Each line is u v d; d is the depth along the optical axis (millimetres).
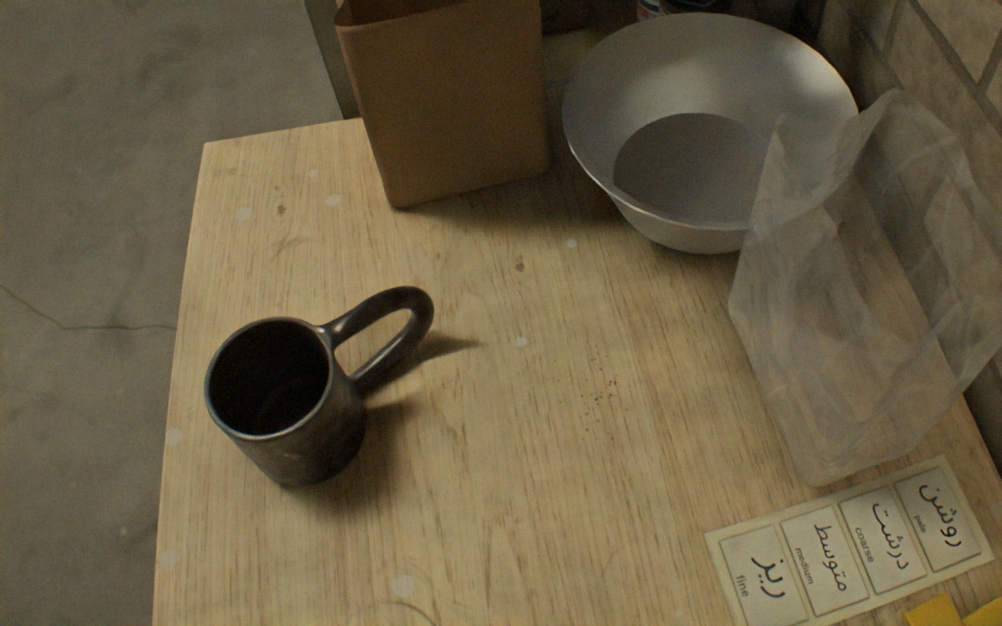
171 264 1549
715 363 528
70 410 1334
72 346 1423
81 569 1144
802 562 437
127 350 1419
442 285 575
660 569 441
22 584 1120
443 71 523
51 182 1705
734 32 631
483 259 589
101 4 2152
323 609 428
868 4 602
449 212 619
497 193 629
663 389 517
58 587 1122
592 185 632
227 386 463
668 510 464
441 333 549
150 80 1920
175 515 463
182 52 1986
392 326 554
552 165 647
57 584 1125
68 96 1897
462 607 429
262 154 664
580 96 589
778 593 426
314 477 468
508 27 510
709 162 640
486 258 590
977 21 463
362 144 668
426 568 445
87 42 2039
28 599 1105
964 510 451
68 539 1176
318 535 457
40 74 1961
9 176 1722
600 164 600
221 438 499
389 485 479
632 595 432
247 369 481
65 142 1788
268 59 1951
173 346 1425
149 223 1620
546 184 634
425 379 527
